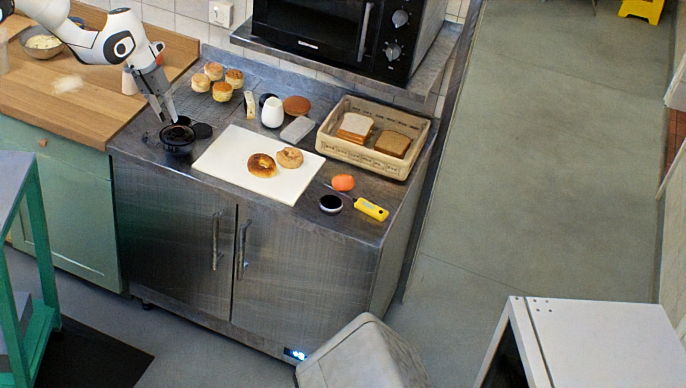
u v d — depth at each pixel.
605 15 5.534
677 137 4.366
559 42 5.149
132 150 2.446
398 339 2.134
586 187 3.933
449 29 2.433
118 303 3.081
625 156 4.177
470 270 3.394
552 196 3.852
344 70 2.185
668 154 4.226
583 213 3.768
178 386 2.802
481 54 4.931
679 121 4.501
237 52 2.854
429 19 2.130
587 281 3.402
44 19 1.969
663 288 3.202
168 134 2.393
